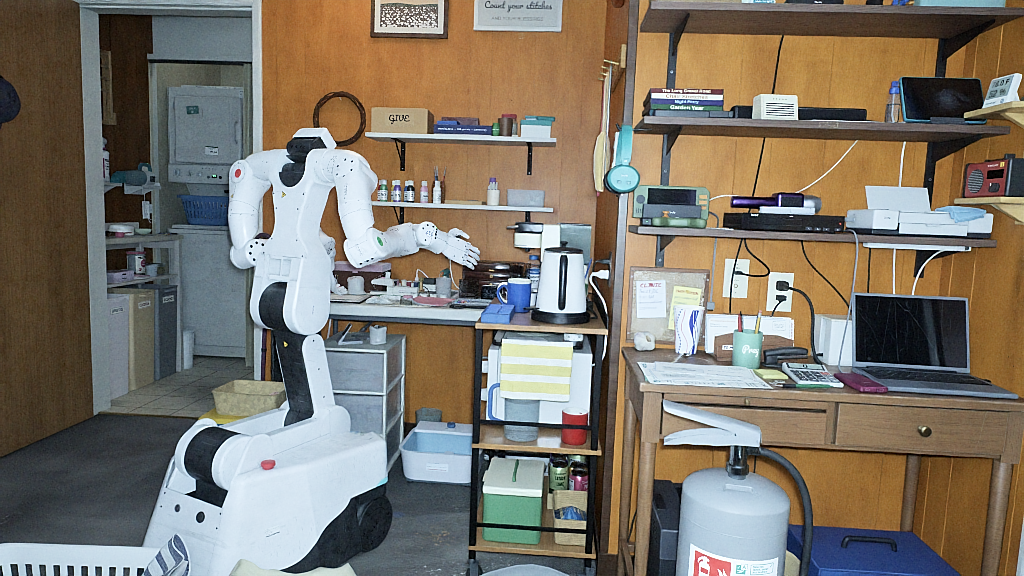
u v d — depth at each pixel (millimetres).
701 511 1246
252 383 2915
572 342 1866
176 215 4777
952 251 1752
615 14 2457
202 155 4563
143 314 3927
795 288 1849
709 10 1645
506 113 3073
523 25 3005
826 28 1760
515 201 2962
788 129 1694
